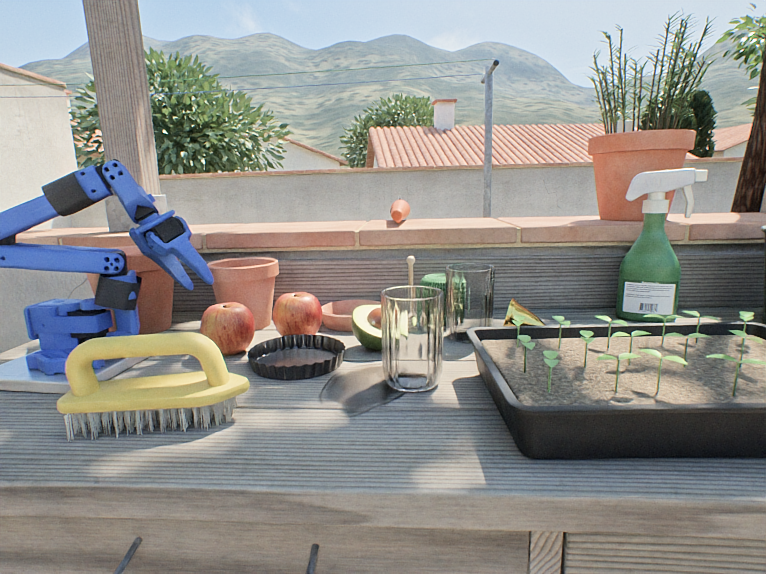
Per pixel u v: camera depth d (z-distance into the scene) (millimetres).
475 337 500
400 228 807
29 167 3852
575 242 789
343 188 4065
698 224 765
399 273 808
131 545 395
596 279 784
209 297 843
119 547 396
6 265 501
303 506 335
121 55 860
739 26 3763
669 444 348
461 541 370
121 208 914
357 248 820
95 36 856
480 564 373
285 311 640
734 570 355
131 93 876
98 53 862
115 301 547
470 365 559
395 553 377
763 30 3678
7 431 430
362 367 563
